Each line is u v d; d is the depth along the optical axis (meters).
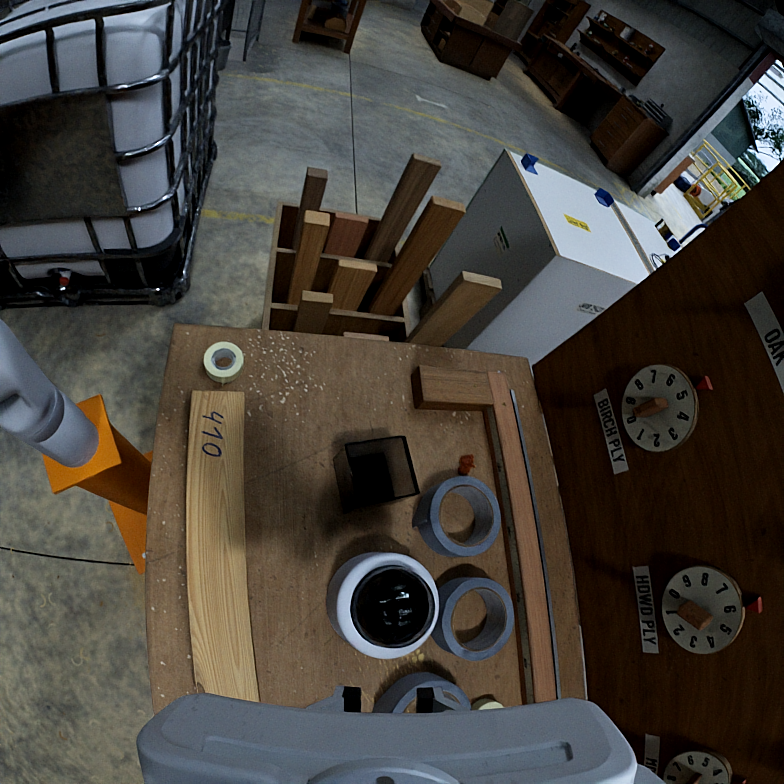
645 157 3.994
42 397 0.347
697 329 0.385
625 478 0.482
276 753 0.104
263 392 0.509
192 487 0.409
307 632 0.401
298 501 0.465
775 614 0.239
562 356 0.624
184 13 0.682
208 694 0.139
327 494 0.482
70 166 0.736
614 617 0.458
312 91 2.565
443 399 0.561
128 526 1.061
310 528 0.456
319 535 0.456
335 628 0.398
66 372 1.177
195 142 1.256
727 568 0.315
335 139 2.321
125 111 0.695
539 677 0.427
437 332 0.685
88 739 0.688
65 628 0.843
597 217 1.237
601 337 0.541
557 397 0.632
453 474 0.555
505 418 0.587
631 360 0.486
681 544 0.382
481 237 1.373
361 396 0.557
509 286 1.203
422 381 0.562
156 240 1.155
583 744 0.098
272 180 1.946
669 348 0.426
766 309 0.295
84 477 0.503
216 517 0.405
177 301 1.460
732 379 0.340
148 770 0.074
